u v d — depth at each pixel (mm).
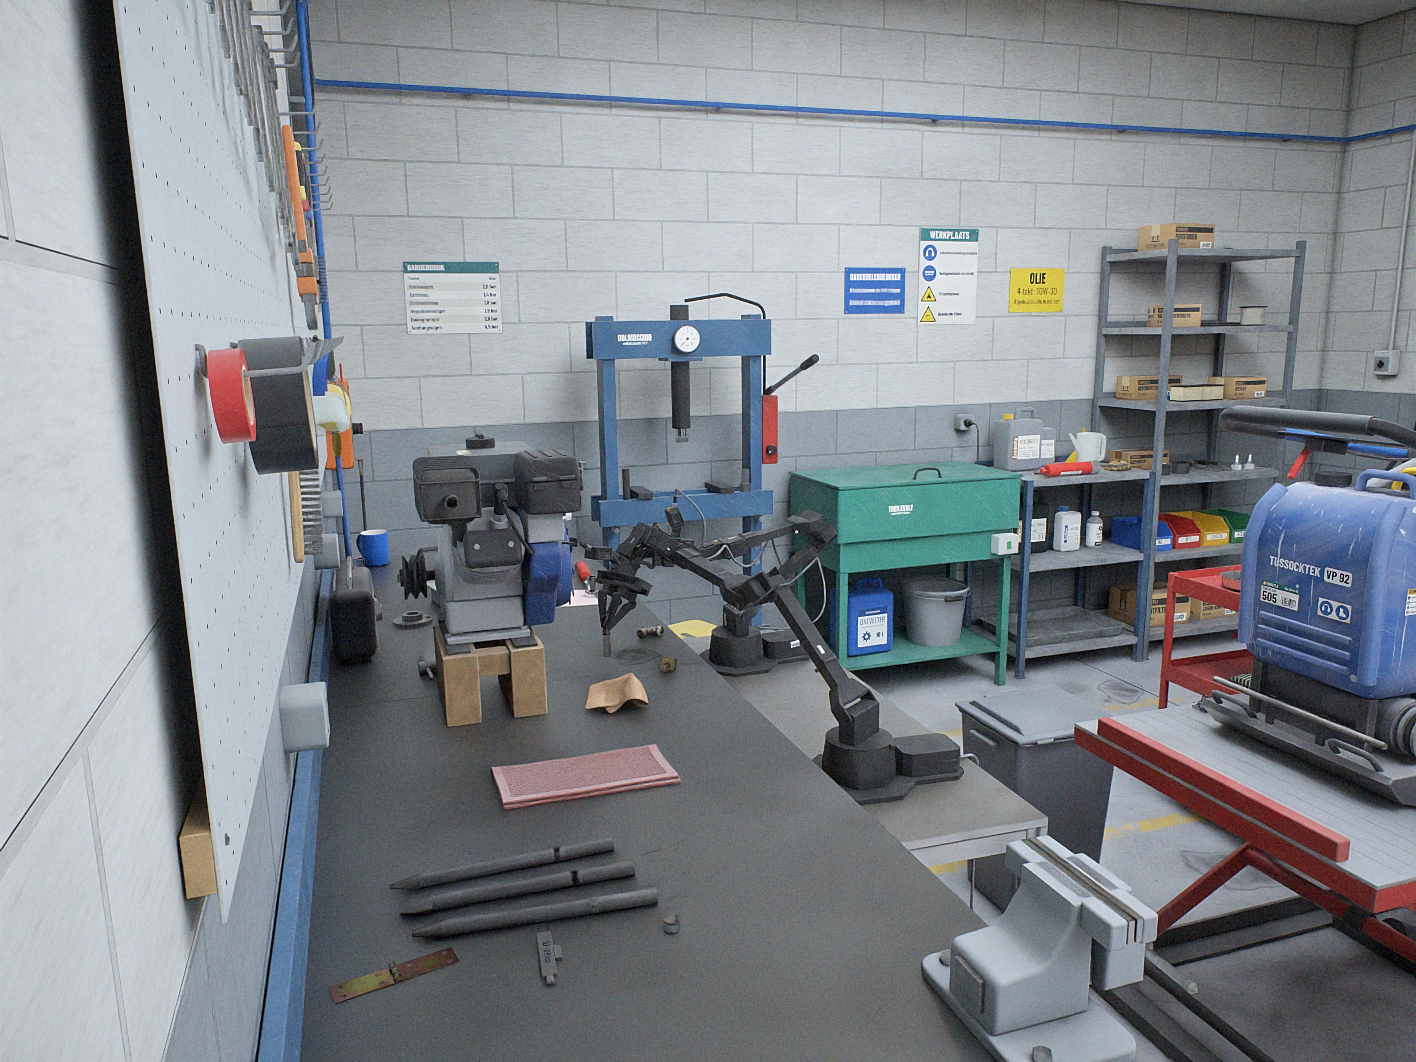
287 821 1227
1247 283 5122
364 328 3841
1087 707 2718
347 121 3695
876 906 1182
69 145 480
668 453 4312
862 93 4297
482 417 4039
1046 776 2616
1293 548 2052
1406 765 1938
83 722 429
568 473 1672
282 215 1262
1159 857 3008
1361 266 5123
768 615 4602
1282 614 2092
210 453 692
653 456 4294
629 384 4205
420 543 4051
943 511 4176
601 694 1818
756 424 4062
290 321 1703
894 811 1750
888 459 4653
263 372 676
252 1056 812
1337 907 2264
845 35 4229
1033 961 954
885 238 4451
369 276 3813
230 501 774
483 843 1342
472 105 3820
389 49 3696
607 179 4027
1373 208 5040
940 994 1017
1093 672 4607
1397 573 1877
